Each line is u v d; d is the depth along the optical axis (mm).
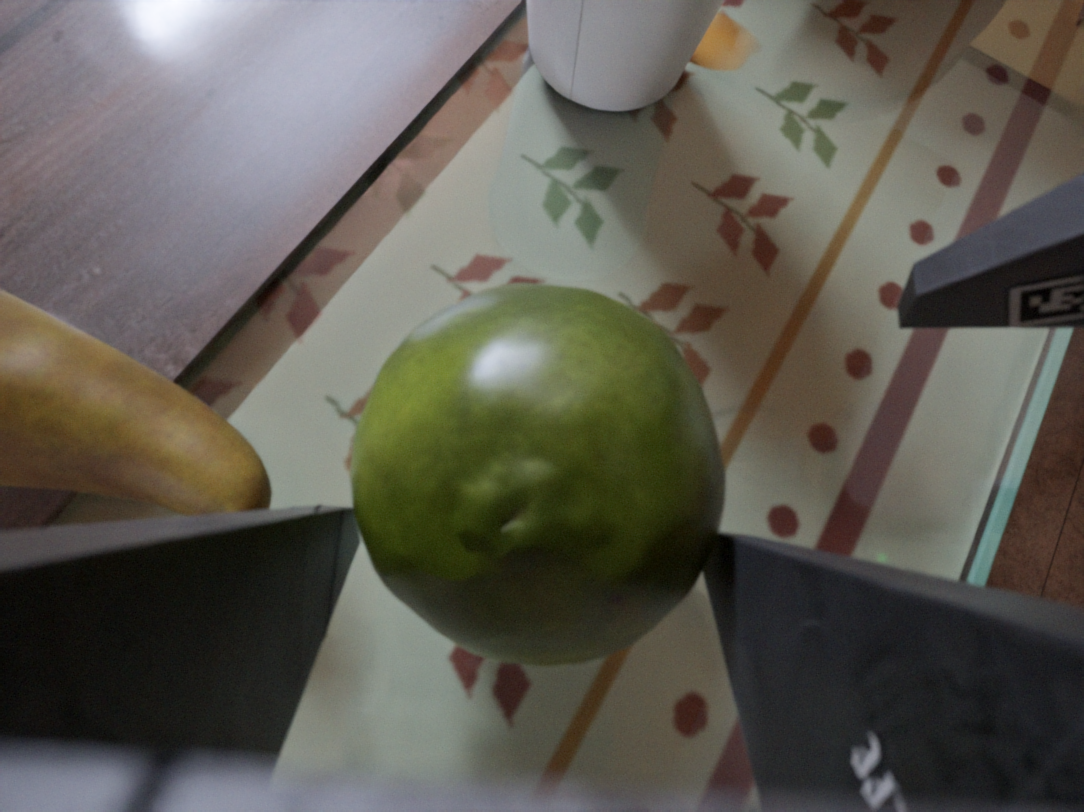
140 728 51
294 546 83
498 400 81
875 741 57
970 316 94
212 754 64
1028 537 968
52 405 111
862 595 61
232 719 68
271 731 79
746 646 91
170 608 54
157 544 52
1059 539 972
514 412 81
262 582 73
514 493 79
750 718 88
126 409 116
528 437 80
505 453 80
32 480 115
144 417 117
